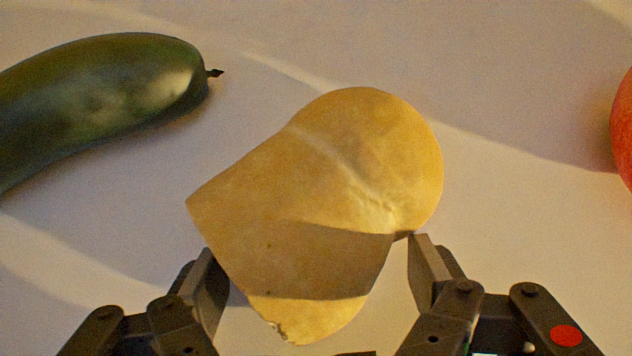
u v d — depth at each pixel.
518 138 0.177
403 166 0.136
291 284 0.127
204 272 0.132
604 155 0.177
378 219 0.135
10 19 0.191
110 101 0.137
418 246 0.137
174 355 0.083
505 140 0.177
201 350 0.084
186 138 0.175
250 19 0.189
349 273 0.132
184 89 0.150
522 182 0.173
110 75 0.134
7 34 0.188
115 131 0.148
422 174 0.139
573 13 0.195
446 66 0.185
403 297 0.162
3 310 0.156
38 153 0.140
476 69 0.185
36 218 0.166
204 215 0.135
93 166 0.172
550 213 0.170
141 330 0.107
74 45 0.136
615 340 0.156
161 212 0.168
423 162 0.140
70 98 0.131
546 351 0.079
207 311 0.127
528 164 0.175
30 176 0.170
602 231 0.168
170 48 0.147
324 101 0.149
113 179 0.171
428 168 0.141
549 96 0.183
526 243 0.167
